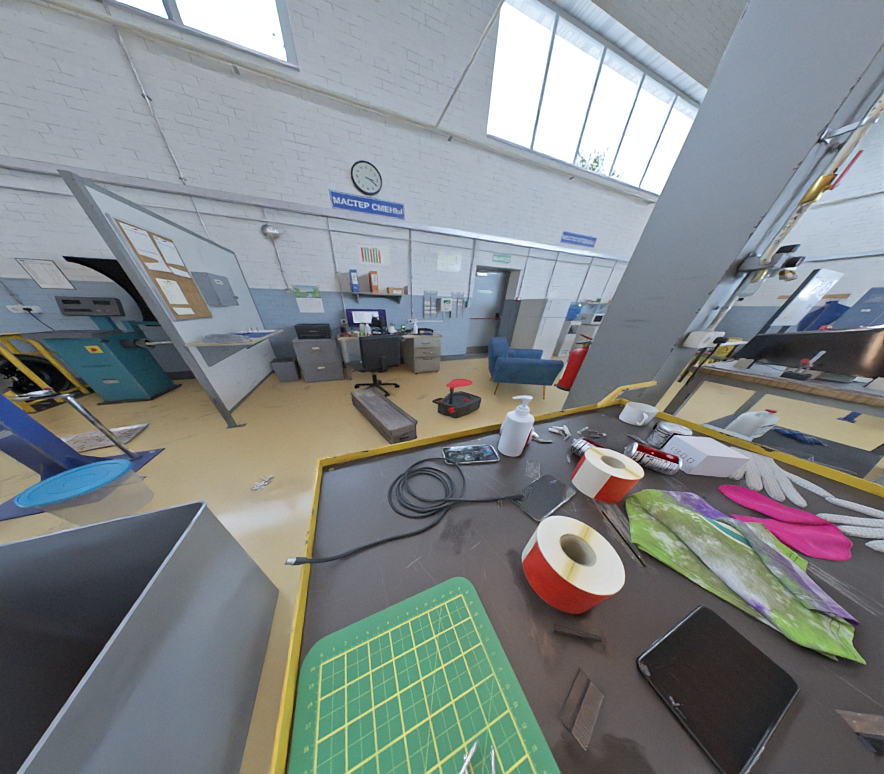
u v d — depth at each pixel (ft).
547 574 0.896
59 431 5.407
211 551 1.589
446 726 0.669
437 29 6.732
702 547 1.117
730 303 2.708
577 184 10.662
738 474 1.730
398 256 9.591
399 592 0.985
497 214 10.106
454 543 1.195
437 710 0.695
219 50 5.682
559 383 4.986
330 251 8.668
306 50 6.128
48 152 5.597
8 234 6.007
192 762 1.213
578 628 0.887
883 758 0.639
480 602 0.952
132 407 6.701
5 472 4.104
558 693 0.735
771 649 0.843
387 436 5.112
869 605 0.978
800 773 0.616
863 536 1.273
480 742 0.645
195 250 5.512
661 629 0.889
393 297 10.421
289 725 0.665
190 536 1.432
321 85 6.525
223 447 4.953
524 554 1.100
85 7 4.874
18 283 6.485
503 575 1.057
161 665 1.134
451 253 10.287
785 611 0.912
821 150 1.991
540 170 9.773
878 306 10.824
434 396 8.051
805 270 13.171
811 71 1.882
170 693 1.156
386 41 6.519
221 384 5.513
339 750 0.629
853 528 1.311
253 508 3.499
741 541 1.143
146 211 4.222
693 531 1.177
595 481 1.445
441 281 10.819
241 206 7.227
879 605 0.979
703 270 2.632
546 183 10.144
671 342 3.007
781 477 1.706
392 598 0.965
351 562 1.096
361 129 7.263
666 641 0.842
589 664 0.797
